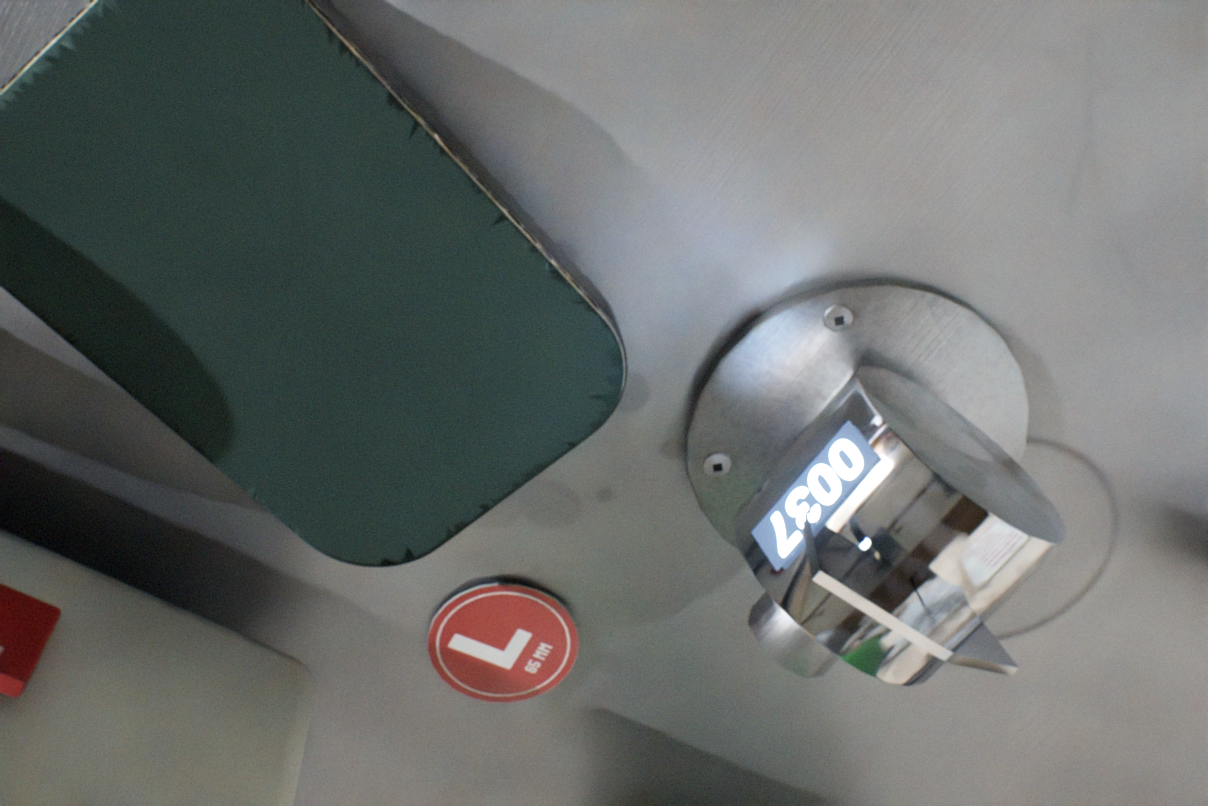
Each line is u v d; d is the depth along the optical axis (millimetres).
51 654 234
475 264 232
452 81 236
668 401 270
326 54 213
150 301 232
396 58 233
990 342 264
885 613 207
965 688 313
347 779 313
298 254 229
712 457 272
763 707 311
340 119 218
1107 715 320
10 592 234
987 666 217
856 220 254
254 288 232
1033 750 324
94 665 238
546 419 248
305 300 234
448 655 295
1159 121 248
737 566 291
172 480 271
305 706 262
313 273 231
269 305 234
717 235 253
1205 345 272
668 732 313
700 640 300
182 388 240
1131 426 281
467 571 287
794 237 255
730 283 258
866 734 318
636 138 243
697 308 261
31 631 230
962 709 316
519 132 241
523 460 252
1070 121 247
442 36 232
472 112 239
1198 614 307
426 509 256
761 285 259
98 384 260
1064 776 329
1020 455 278
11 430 263
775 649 250
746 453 273
